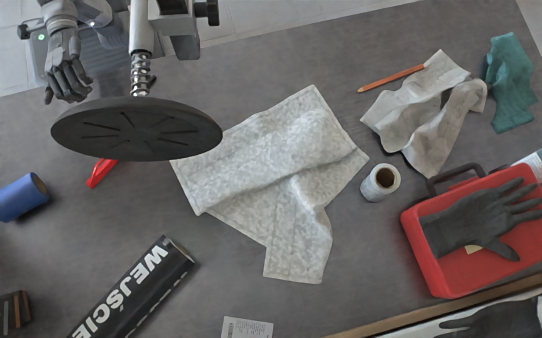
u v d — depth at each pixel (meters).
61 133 0.607
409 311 0.923
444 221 0.858
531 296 0.867
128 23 1.200
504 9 1.108
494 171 0.954
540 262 0.948
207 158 1.002
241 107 1.037
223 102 1.040
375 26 1.092
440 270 0.848
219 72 1.059
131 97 0.540
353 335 0.879
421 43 1.081
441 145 1.013
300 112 1.024
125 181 0.993
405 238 0.962
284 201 0.974
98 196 0.984
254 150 1.005
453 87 1.049
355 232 0.965
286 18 2.053
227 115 1.032
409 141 0.985
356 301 0.929
